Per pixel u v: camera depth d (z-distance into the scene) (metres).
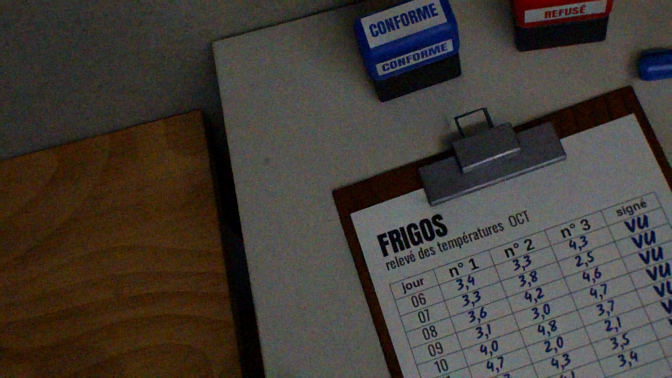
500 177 0.657
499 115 0.686
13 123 0.814
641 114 0.663
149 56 0.759
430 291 0.643
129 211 0.824
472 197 0.661
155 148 0.841
